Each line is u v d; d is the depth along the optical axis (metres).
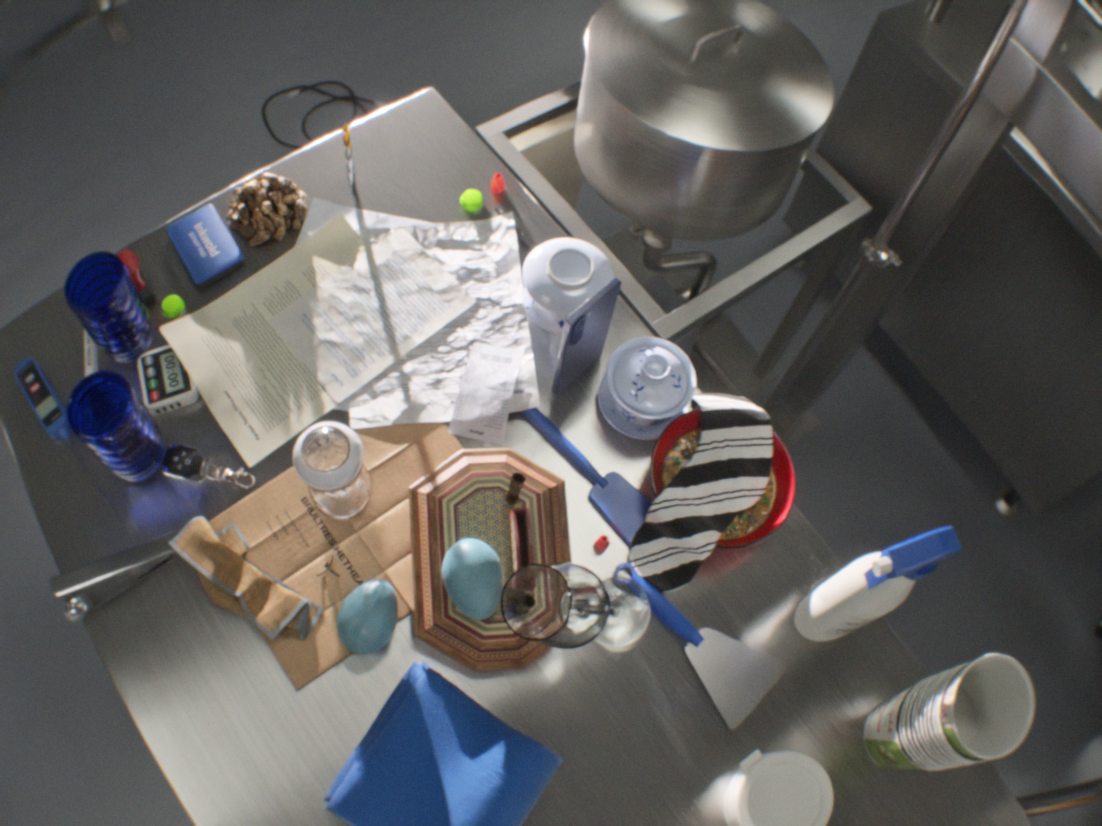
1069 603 1.892
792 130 1.090
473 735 0.828
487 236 1.098
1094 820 1.637
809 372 1.806
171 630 0.861
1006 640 1.842
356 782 0.799
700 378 1.870
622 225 2.221
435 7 2.531
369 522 0.928
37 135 2.225
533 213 1.122
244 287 1.039
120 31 2.391
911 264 1.382
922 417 2.069
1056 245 1.413
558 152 1.471
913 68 1.486
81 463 0.914
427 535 0.884
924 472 2.006
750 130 1.078
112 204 2.128
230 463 0.945
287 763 0.818
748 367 1.893
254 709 0.837
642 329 1.063
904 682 0.906
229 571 0.873
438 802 0.794
